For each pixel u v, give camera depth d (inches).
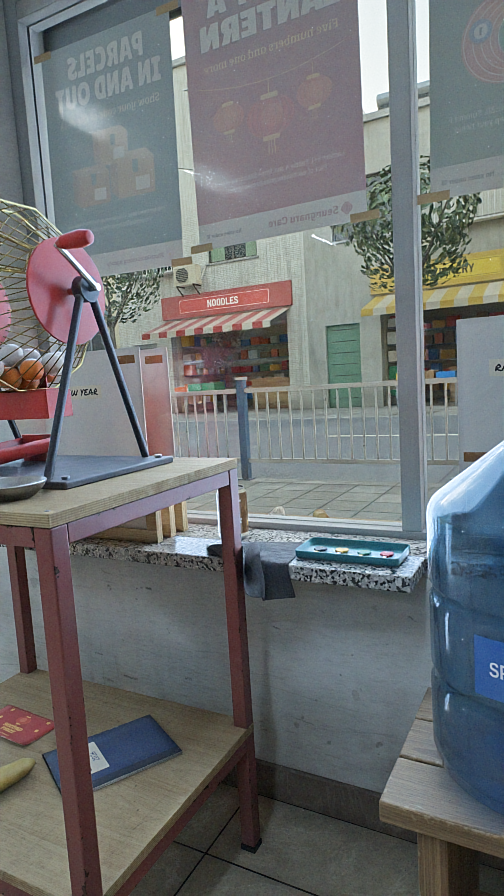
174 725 46.11
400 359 46.54
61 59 59.34
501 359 41.45
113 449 52.61
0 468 42.19
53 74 60.05
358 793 48.02
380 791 47.51
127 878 32.87
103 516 31.20
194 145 53.72
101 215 59.60
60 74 59.65
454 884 30.03
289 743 50.94
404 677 45.28
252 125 50.89
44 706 50.09
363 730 47.49
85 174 59.85
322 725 49.19
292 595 43.64
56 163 61.40
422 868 28.96
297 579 43.12
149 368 54.45
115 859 33.44
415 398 46.40
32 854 34.19
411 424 46.82
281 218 50.78
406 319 45.93
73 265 36.10
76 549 53.18
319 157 48.56
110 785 39.65
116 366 40.59
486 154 42.89
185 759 41.87
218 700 53.91
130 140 56.83
